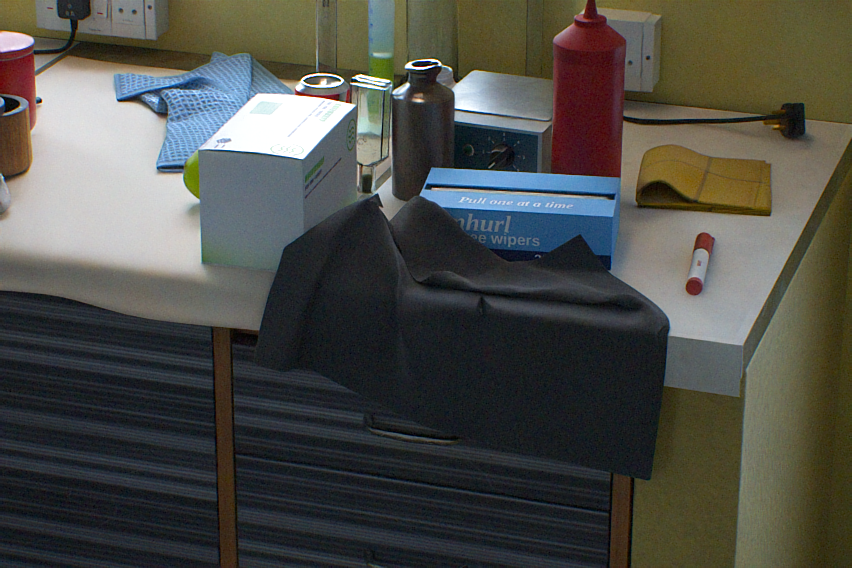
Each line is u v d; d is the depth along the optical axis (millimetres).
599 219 2553
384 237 2517
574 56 2663
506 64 3133
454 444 2555
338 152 2629
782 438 2736
